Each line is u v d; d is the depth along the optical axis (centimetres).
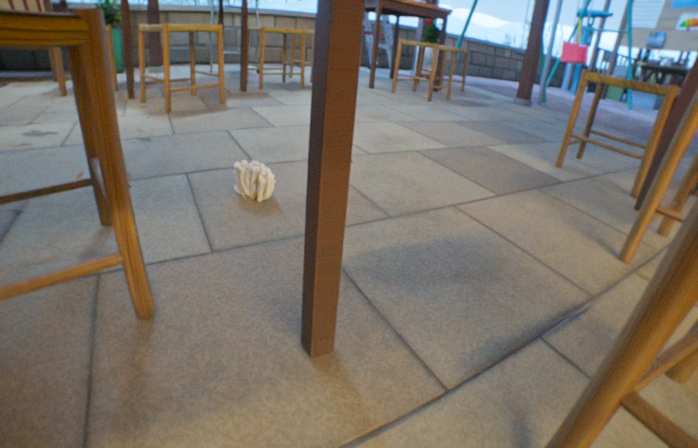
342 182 36.3
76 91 55.0
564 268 68.3
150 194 81.3
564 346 48.9
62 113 147.0
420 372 44.1
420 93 276.2
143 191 82.3
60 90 199.7
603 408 26.1
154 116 148.2
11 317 43.2
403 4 253.2
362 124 160.1
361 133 145.7
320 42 31.3
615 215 96.6
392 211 84.6
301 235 71.4
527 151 151.4
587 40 530.1
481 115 219.6
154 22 267.6
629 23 446.6
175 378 39.4
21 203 71.3
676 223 96.0
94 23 32.3
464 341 49.3
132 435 32.4
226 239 67.5
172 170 95.3
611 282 64.8
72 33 31.3
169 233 67.3
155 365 40.6
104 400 35.2
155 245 63.2
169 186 86.1
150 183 86.7
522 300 58.4
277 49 392.8
